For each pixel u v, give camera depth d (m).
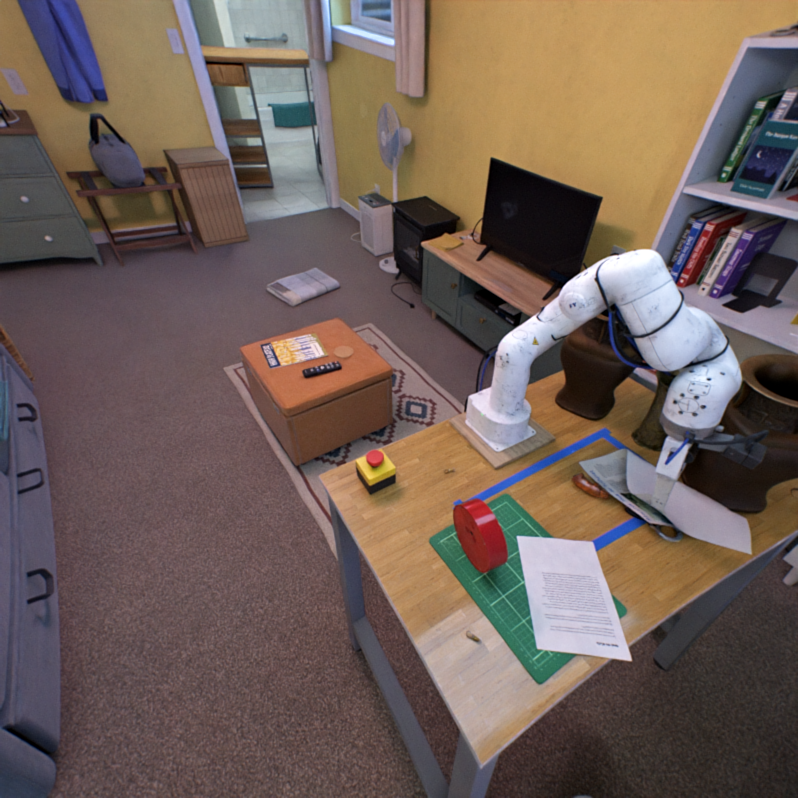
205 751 1.480
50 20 3.216
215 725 1.521
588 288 0.817
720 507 1.010
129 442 2.385
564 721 1.528
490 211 2.650
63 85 3.406
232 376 2.767
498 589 0.891
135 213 4.030
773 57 1.595
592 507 1.034
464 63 2.823
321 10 3.759
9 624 1.455
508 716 0.754
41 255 3.541
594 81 2.218
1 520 1.607
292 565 1.884
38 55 3.385
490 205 2.635
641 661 1.657
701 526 0.995
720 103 1.588
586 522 1.006
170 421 2.496
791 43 1.438
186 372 2.804
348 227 4.460
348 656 1.643
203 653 1.663
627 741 1.504
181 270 3.745
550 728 1.514
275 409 2.080
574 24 2.231
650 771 1.461
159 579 1.857
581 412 1.241
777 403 0.876
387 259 3.828
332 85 4.171
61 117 3.563
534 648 0.819
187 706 1.559
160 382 2.732
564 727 1.518
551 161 2.512
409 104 3.357
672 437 0.850
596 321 1.099
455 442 1.175
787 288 1.845
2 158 3.206
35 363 2.842
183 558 1.917
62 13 3.269
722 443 0.786
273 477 2.213
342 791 1.409
